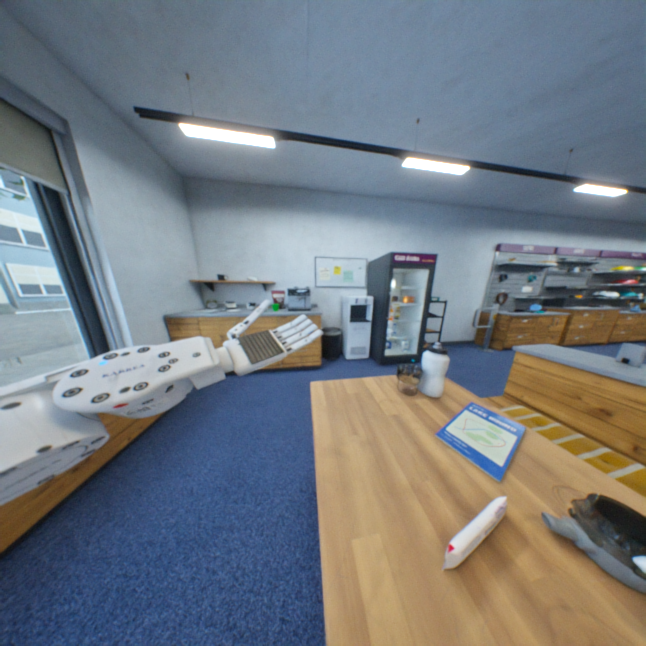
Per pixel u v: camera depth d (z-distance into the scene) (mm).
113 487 713
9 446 112
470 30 731
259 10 682
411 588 183
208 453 865
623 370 554
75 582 480
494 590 182
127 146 1145
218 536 572
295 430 1012
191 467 796
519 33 738
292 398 1315
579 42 764
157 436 964
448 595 179
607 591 182
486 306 2623
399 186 1809
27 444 116
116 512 633
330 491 271
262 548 546
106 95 982
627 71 862
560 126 1148
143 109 879
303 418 1108
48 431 126
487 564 199
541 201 2087
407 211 2102
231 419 1096
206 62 838
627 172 1580
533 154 1381
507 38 753
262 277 2010
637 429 510
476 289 2542
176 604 448
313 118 1105
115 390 141
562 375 658
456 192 1911
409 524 233
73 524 600
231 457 845
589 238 2659
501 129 1172
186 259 1696
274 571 501
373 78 897
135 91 962
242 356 244
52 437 124
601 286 2561
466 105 1023
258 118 1108
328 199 1926
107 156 1026
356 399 504
